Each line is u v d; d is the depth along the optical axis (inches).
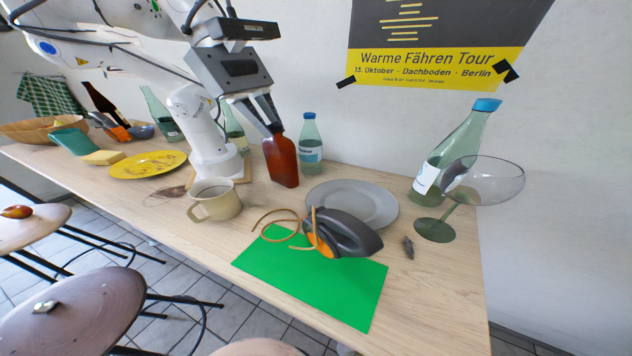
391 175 23.37
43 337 18.20
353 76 18.30
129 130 33.23
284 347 17.53
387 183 21.99
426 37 14.36
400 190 20.88
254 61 14.87
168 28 14.74
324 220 11.24
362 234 9.44
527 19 11.90
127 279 22.77
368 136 22.00
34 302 20.76
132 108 41.07
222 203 15.92
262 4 17.51
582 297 24.63
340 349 36.15
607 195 16.28
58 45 13.02
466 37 13.50
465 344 9.98
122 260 52.28
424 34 14.30
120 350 20.77
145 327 39.56
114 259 52.57
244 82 14.76
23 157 28.32
